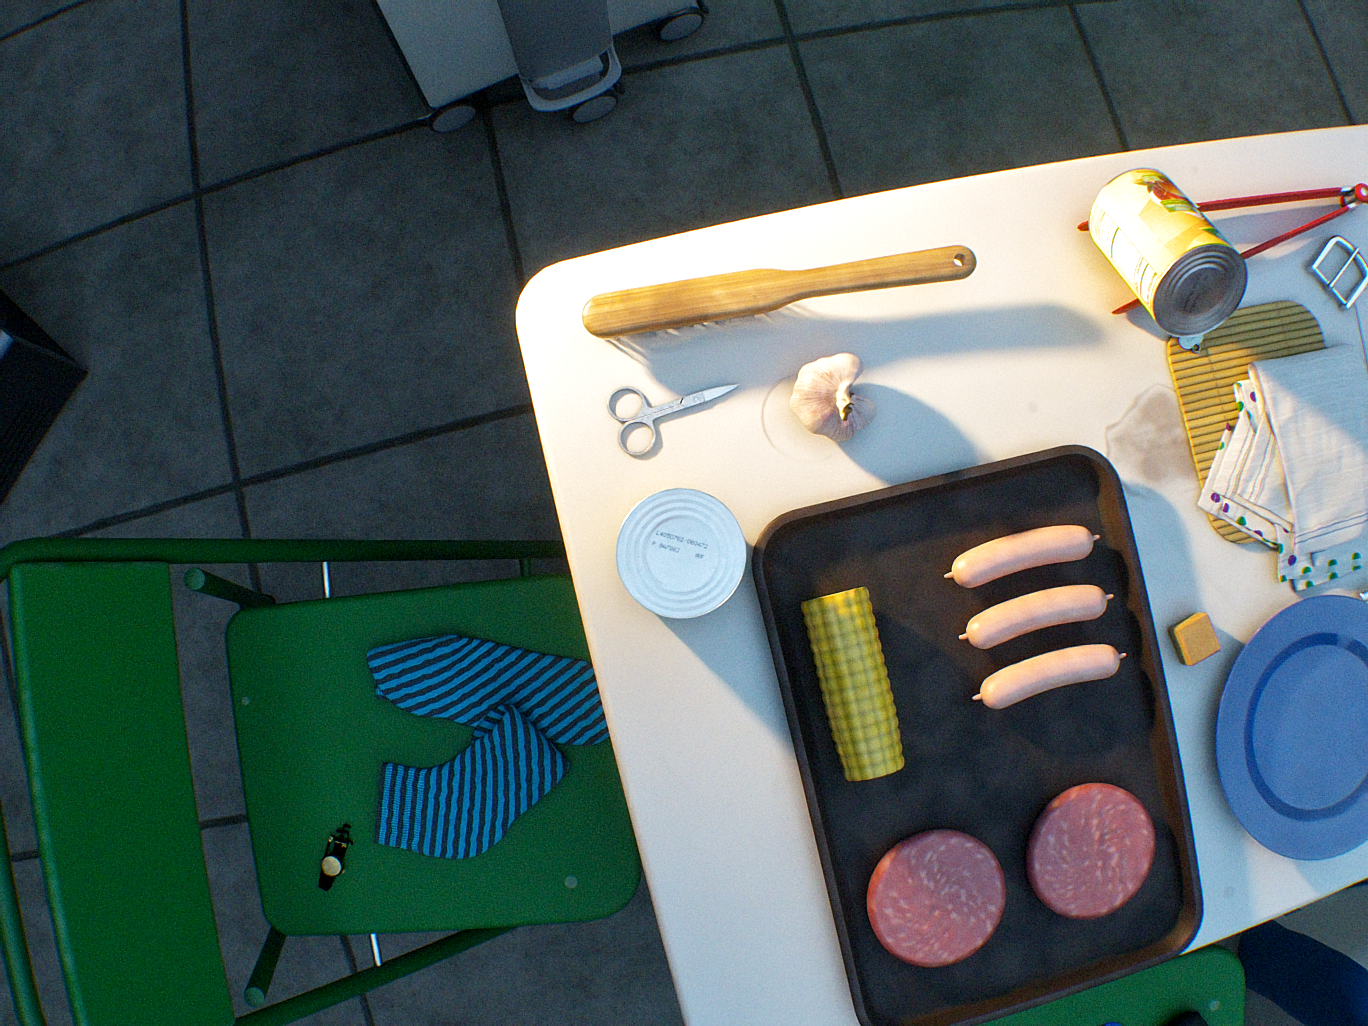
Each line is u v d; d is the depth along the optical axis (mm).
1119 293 783
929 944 735
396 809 1020
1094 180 789
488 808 1020
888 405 777
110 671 807
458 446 1501
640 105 1532
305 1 1547
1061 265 784
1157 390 778
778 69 1536
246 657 1035
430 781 1021
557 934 1459
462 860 1023
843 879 753
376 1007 1452
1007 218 786
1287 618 749
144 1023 767
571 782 1028
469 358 1509
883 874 737
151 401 1506
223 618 1487
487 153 1528
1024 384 779
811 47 1539
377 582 1490
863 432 776
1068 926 751
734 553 670
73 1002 719
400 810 1020
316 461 1500
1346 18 1550
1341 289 784
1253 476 758
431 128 1491
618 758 765
